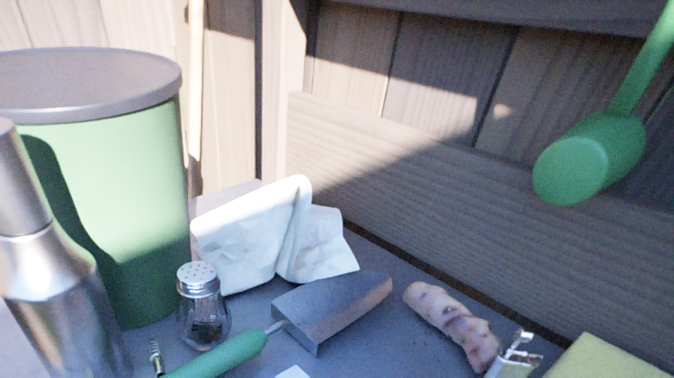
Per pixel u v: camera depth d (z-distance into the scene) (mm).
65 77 332
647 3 297
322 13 547
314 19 560
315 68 594
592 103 377
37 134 285
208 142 908
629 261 367
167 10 802
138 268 395
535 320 457
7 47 697
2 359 419
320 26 558
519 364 344
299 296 455
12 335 443
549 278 425
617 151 303
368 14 500
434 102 483
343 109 533
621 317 391
